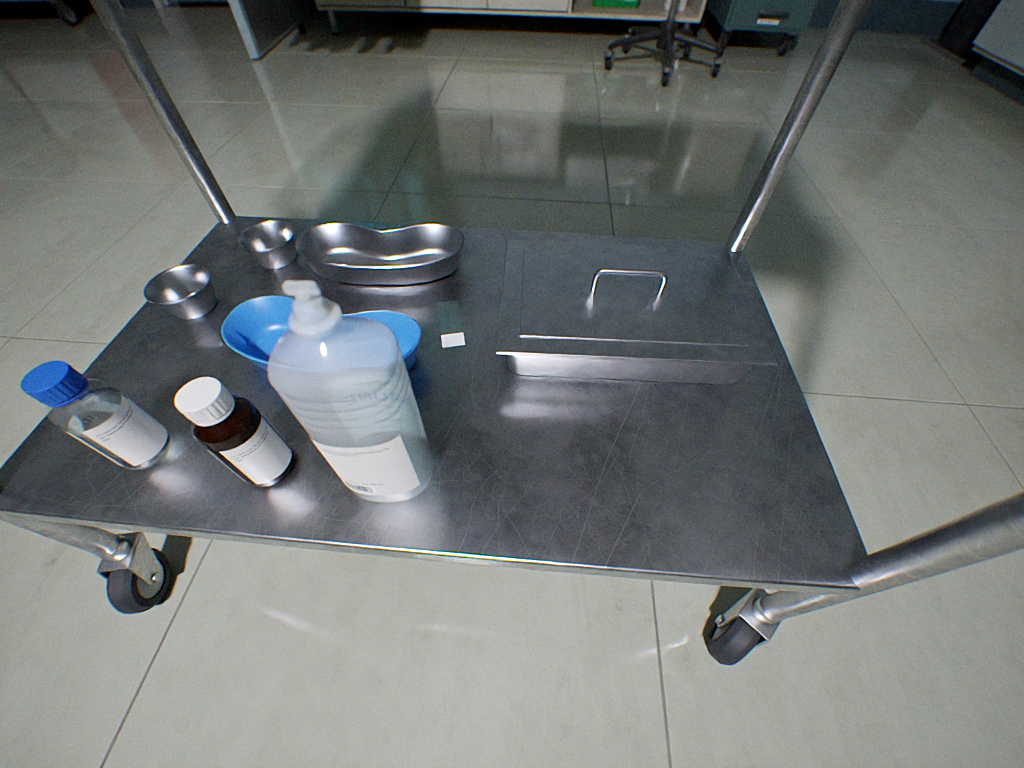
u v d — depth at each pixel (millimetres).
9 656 474
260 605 513
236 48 1901
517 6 1862
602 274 413
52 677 463
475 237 576
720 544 328
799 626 505
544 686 468
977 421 690
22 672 465
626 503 348
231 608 511
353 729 442
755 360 380
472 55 1844
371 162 1216
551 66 1761
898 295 884
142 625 497
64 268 912
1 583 522
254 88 1583
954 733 441
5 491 347
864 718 450
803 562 320
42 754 422
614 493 353
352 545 325
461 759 429
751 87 1647
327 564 544
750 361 379
